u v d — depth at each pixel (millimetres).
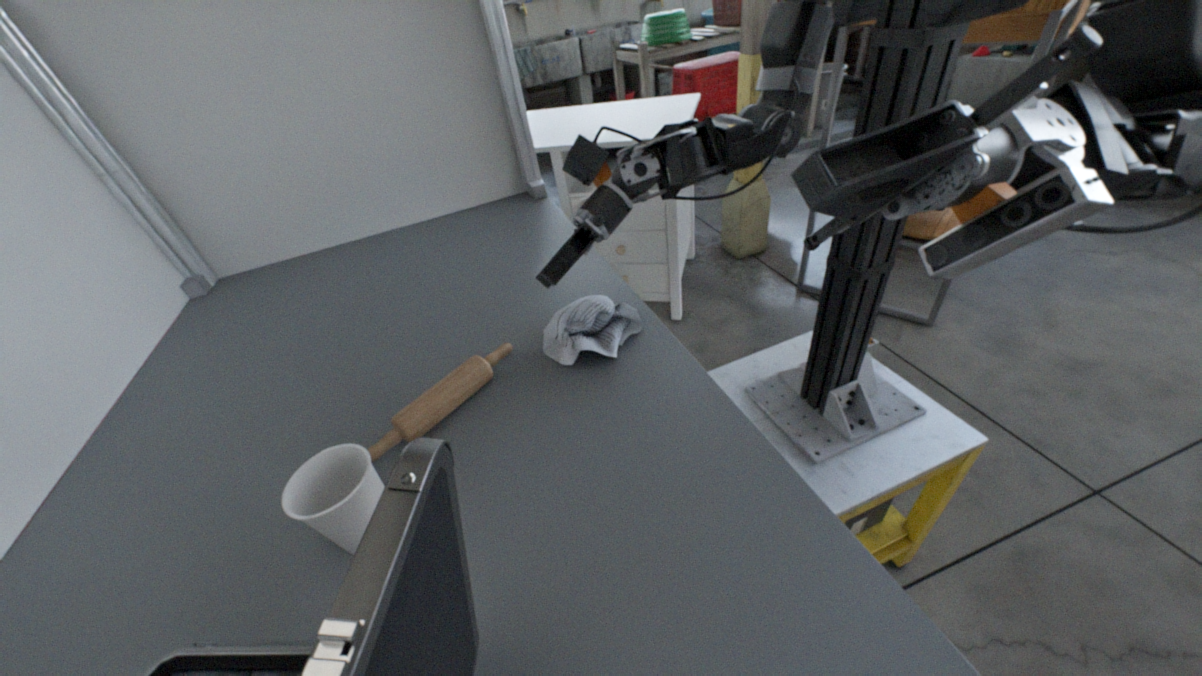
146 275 896
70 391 663
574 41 4030
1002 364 1440
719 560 395
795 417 823
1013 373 1406
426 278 903
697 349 1717
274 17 856
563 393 587
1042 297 1651
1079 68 2772
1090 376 1354
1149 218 1928
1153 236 1828
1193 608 895
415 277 914
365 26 909
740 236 2100
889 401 819
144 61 827
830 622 346
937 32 452
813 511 416
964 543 1050
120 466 608
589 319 629
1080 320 1535
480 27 977
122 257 851
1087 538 1020
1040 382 1365
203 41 840
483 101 1058
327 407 638
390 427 587
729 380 933
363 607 128
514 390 606
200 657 383
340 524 406
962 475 799
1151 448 1157
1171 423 1201
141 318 844
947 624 936
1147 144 340
